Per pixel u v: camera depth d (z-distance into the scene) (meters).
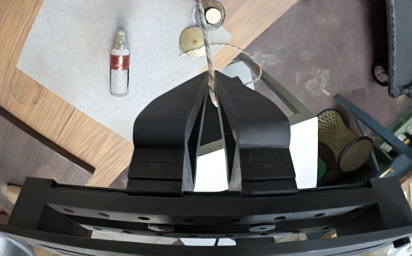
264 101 0.089
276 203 0.064
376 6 1.062
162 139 0.074
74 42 0.277
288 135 0.074
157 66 0.321
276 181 0.069
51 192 0.065
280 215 0.064
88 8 0.255
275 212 0.062
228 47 0.323
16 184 0.383
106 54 0.297
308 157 0.530
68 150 0.381
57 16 0.251
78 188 0.070
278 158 0.073
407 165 0.787
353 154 1.178
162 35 0.296
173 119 0.075
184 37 0.298
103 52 0.295
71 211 0.068
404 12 0.821
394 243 0.052
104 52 0.295
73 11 0.253
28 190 0.064
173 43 0.305
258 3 0.290
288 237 1.685
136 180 0.069
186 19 0.288
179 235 0.084
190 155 0.109
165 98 0.092
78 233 0.080
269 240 0.477
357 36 1.170
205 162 0.489
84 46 0.284
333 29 1.134
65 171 0.382
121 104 0.346
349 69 1.297
